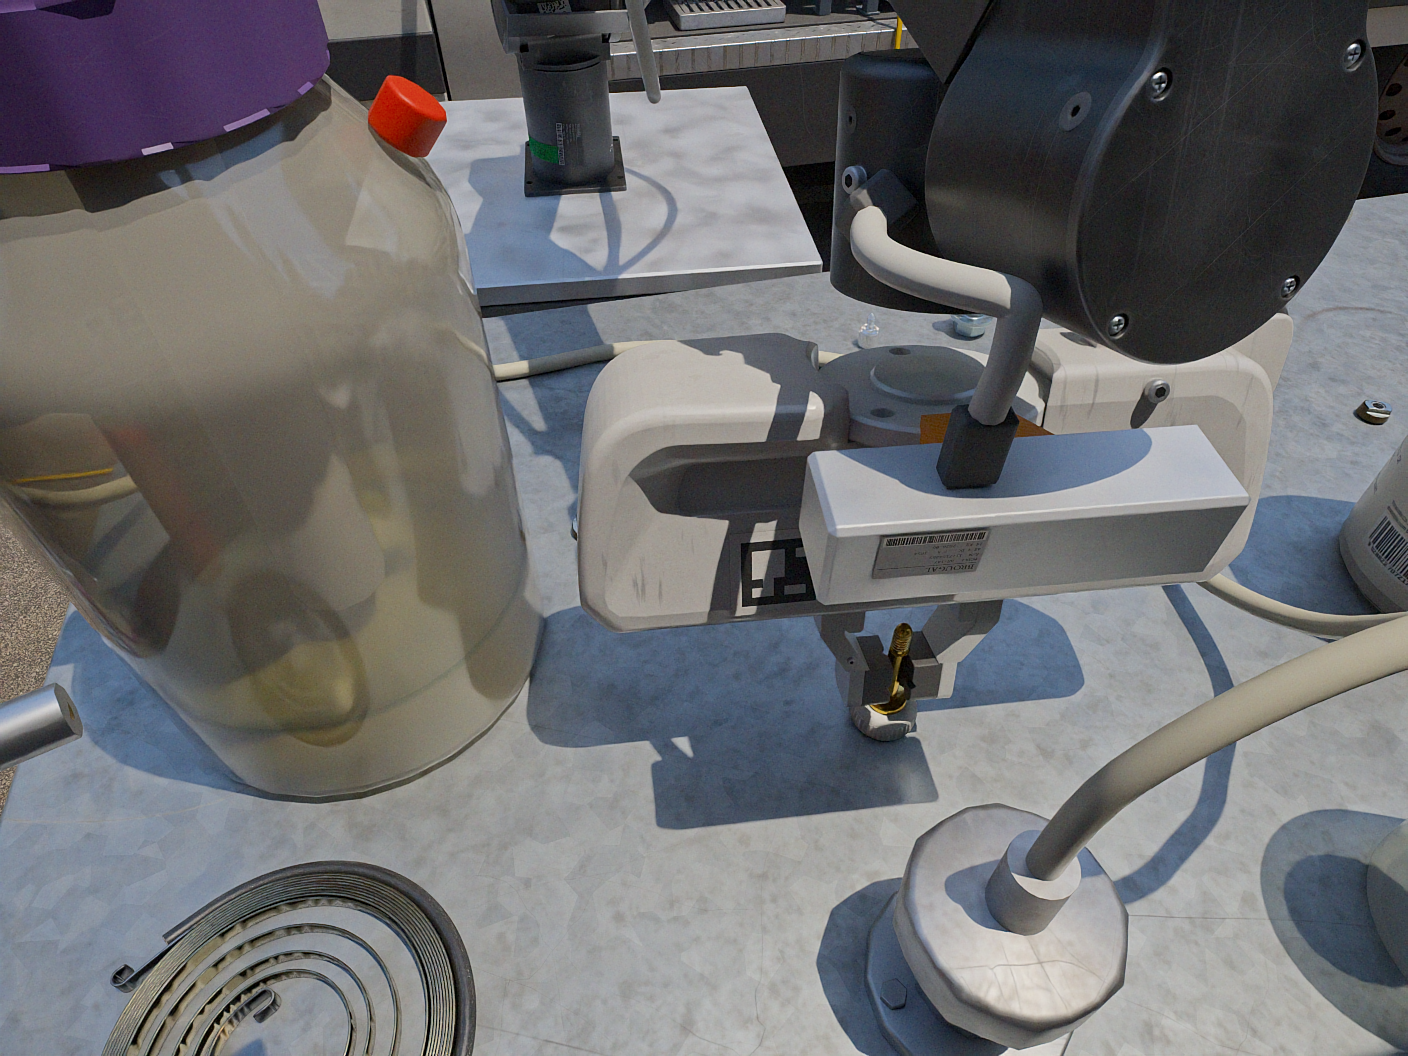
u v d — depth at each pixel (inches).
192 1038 9.64
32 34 5.72
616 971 10.15
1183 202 5.50
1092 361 9.05
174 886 10.82
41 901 10.70
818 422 8.36
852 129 7.82
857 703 11.39
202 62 6.44
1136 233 5.50
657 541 9.32
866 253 6.57
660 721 12.43
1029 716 12.48
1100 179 5.22
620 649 13.29
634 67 66.49
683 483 9.12
